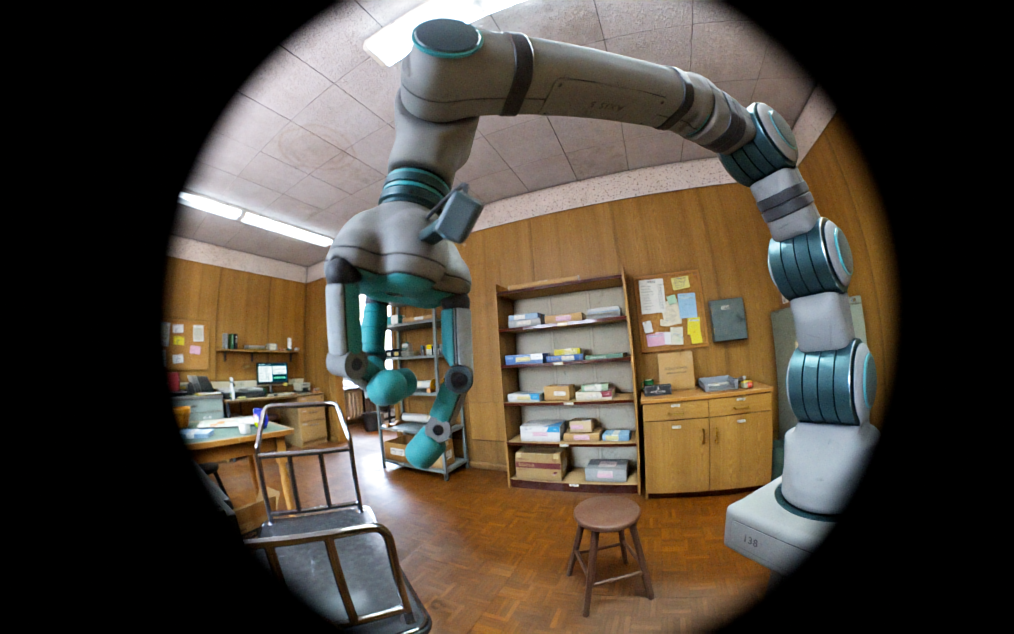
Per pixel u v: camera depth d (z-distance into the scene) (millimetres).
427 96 190
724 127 284
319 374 4061
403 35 1094
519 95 214
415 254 186
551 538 1609
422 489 2397
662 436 1950
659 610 895
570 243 2842
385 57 1203
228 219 2465
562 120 1992
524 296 2803
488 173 2632
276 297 3869
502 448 2883
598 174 2755
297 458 2926
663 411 1969
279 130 1568
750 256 2248
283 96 1303
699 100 259
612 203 2731
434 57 165
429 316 2895
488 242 3166
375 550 1067
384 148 2074
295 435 3432
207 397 2297
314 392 3757
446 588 1149
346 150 1994
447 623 908
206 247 2802
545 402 2399
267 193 2253
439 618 934
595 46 1341
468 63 176
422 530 1711
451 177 247
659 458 1937
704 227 2412
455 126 229
